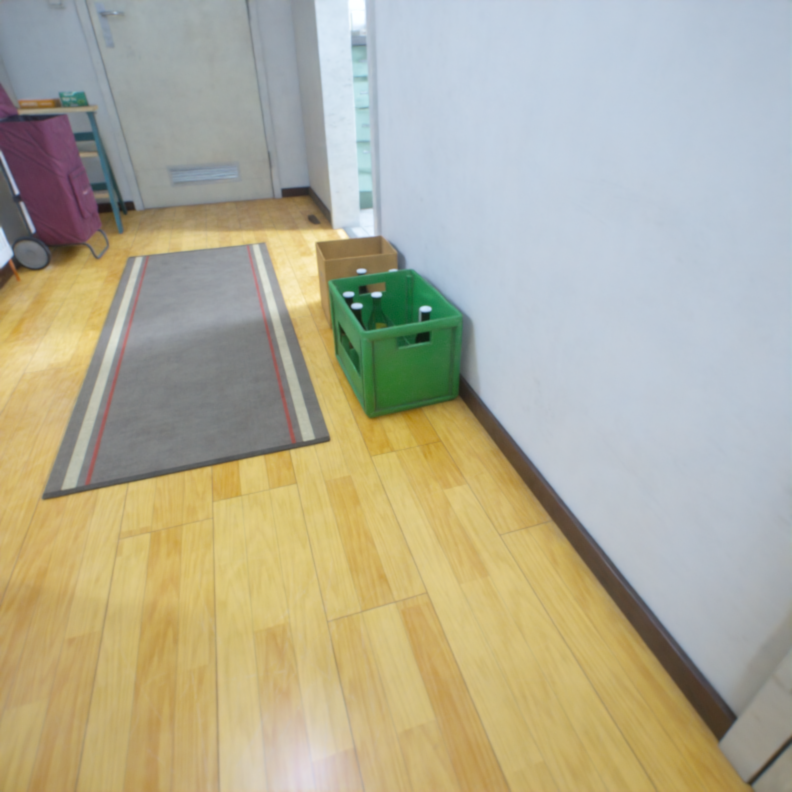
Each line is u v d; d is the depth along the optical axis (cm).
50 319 198.1
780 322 56.2
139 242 277.4
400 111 158.2
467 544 105.4
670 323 71.0
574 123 82.5
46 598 96.3
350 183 281.0
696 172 62.8
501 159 106.1
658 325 73.2
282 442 132.9
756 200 56.2
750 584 66.2
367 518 111.6
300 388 154.1
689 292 67.0
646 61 66.9
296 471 124.4
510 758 73.5
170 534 108.7
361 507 114.3
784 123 52.0
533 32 88.3
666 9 62.6
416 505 114.6
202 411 145.0
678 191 65.8
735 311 61.1
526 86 93.1
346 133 267.0
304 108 322.9
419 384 141.0
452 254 139.6
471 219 124.6
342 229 292.0
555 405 103.4
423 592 96.2
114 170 320.4
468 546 104.9
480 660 85.4
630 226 74.9
